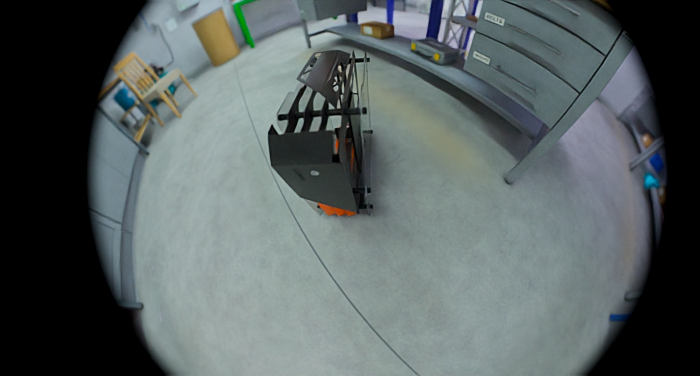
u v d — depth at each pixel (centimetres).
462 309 53.3
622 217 61.2
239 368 36.5
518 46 41.0
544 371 30.4
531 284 54.3
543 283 53.4
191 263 58.4
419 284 59.7
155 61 131.2
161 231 64.8
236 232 69.2
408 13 298.8
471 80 96.9
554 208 71.7
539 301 49.6
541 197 75.6
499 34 43.5
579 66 27.7
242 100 126.6
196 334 40.1
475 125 102.4
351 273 62.4
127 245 49.5
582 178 80.8
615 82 118.6
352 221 73.2
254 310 52.0
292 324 50.9
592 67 24.2
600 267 49.4
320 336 49.2
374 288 59.4
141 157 93.6
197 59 194.0
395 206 76.3
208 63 215.3
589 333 32.4
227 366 35.6
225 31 165.1
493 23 42.2
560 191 76.8
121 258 39.8
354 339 49.2
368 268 63.4
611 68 18.9
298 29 248.8
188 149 100.1
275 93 126.4
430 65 105.3
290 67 151.8
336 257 65.5
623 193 71.2
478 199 76.9
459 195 78.2
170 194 78.9
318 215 74.5
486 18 42.6
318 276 61.5
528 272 57.3
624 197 69.2
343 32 152.4
